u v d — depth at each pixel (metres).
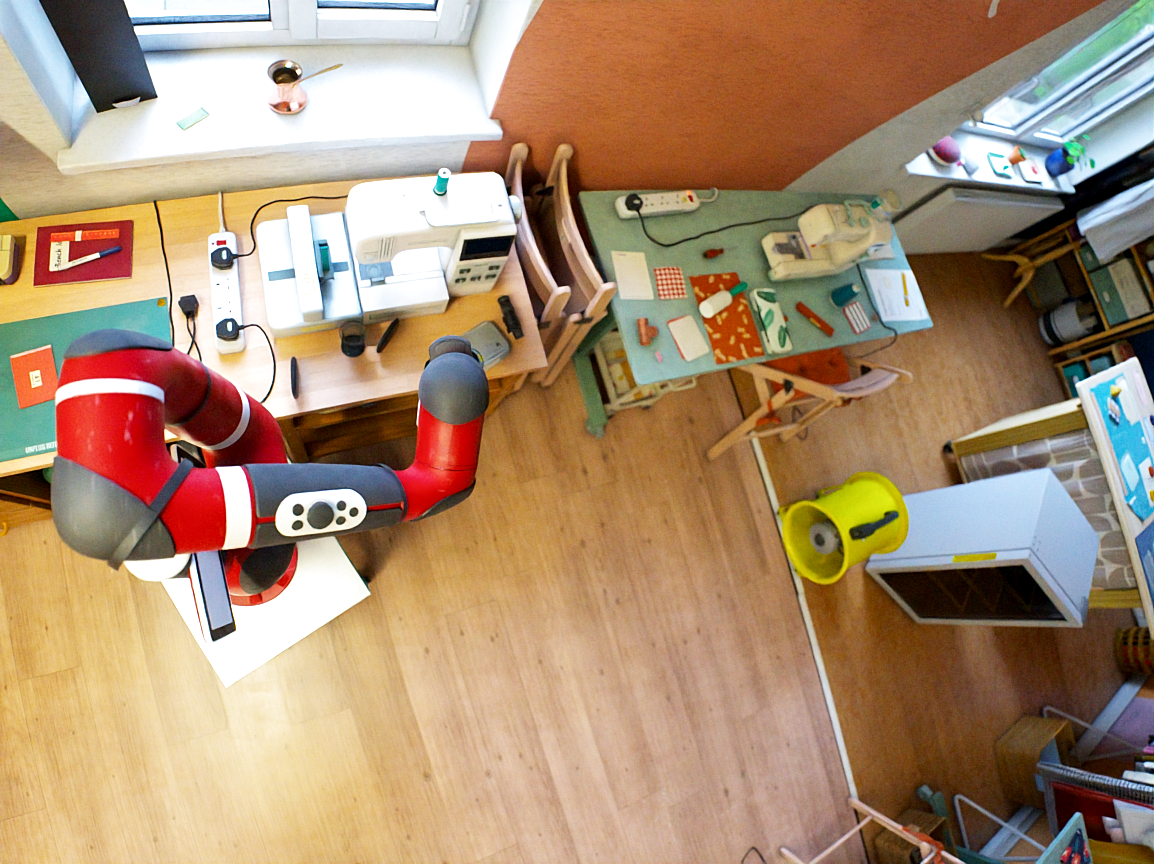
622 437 2.341
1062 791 2.274
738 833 2.087
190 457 0.721
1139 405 2.519
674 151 1.736
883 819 2.119
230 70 1.127
